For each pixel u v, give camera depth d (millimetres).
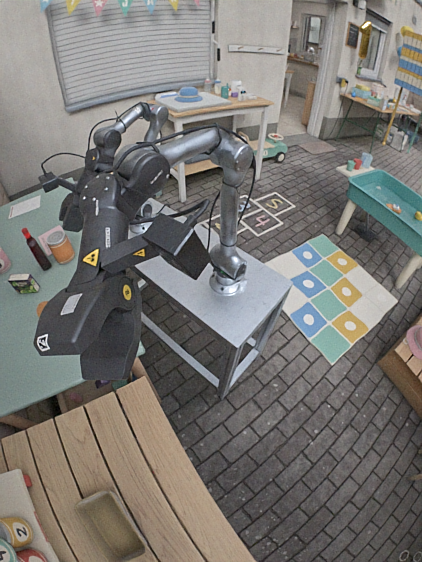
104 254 290
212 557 374
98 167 719
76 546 369
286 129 3563
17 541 283
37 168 1862
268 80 2293
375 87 2802
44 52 1252
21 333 695
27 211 1085
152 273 905
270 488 973
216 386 1169
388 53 2538
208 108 1729
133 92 1797
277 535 823
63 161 1951
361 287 1675
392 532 715
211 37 1773
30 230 997
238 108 1858
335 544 748
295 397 1248
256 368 1358
